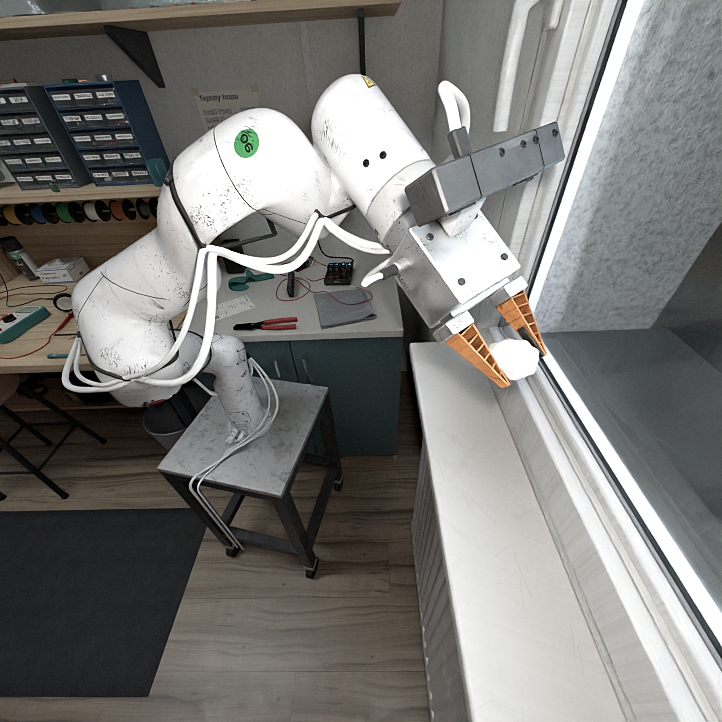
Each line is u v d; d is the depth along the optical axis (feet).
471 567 1.385
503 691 1.108
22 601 3.903
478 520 1.526
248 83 3.538
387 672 3.315
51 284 4.468
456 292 0.832
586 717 1.056
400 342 3.471
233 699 3.220
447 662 1.963
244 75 3.495
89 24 2.726
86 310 1.153
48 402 4.763
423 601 2.990
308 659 3.416
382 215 0.913
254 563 4.113
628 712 1.044
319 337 3.388
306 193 0.903
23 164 3.573
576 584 1.300
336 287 4.051
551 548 1.425
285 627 3.622
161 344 1.234
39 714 3.203
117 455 5.406
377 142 0.875
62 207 3.710
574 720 1.052
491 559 1.404
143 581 4.005
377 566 4.028
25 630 3.693
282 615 3.704
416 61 3.419
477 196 0.657
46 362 3.193
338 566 4.047
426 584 2.759
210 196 0.839
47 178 3.587
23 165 3.573
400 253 0.925
